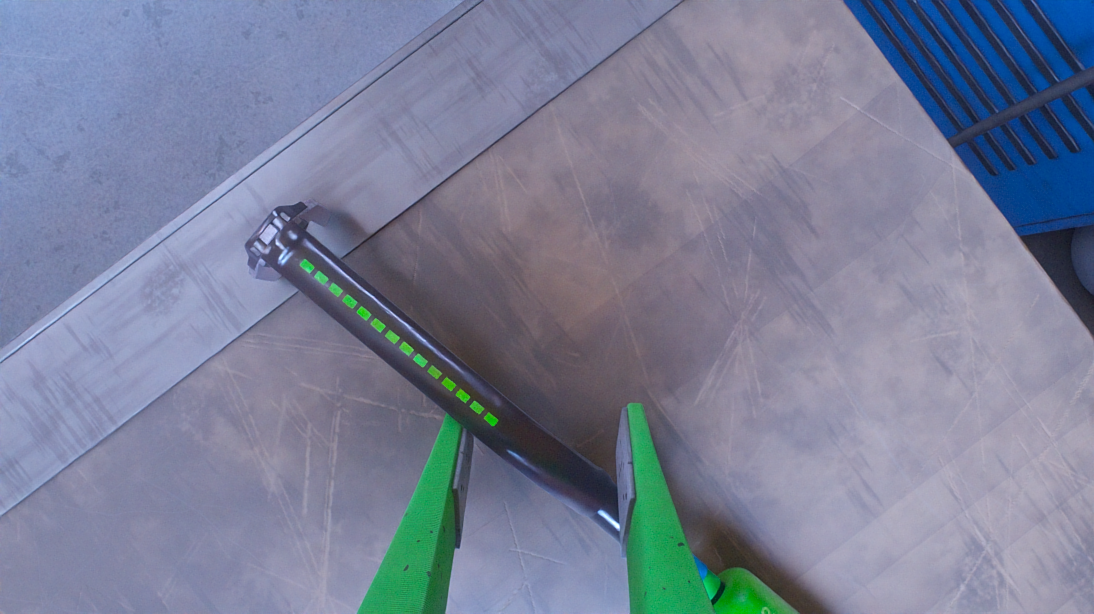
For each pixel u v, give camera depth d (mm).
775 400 188
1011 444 189
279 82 1057
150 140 1053
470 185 186
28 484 182
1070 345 190
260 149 1057
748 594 168
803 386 188
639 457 156
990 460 189
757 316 188
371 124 184
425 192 184
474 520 186
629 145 187
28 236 1050
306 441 185
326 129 184
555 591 187
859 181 188
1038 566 189
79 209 1051
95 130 1051
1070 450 190
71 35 1050
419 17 1062
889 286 188
